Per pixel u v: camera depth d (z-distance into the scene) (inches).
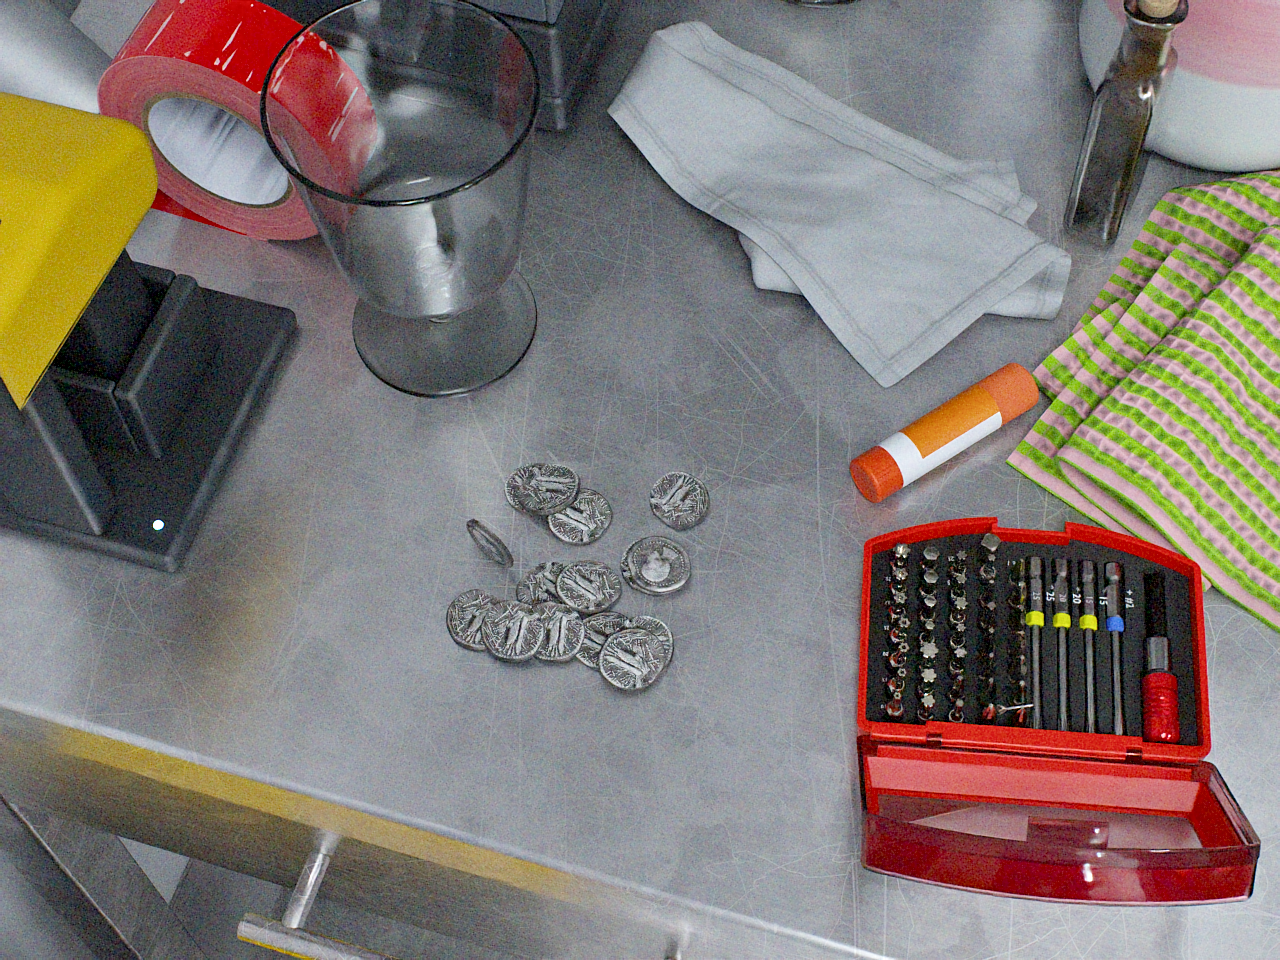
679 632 29.90
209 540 30.92
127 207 27.36
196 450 31.25
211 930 63.13
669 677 29.51
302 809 29.33
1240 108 32.10
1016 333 32.65
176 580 30.56
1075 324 32.72
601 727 29.11
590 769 28.77
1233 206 33.16
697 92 34.50
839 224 33.21
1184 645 29.13
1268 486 30.24
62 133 26.82
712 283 33.33
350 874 33.32
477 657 29.76
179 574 30.62
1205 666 28.67
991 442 31.55
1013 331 32.67
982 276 32.79
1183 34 31.32
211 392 31.82
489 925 33.36
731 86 34.71
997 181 34.19
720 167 34.34
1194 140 33.07
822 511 30.95
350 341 32.86
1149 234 33.45
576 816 28.39
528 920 32.37
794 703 29.25
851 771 28.66
